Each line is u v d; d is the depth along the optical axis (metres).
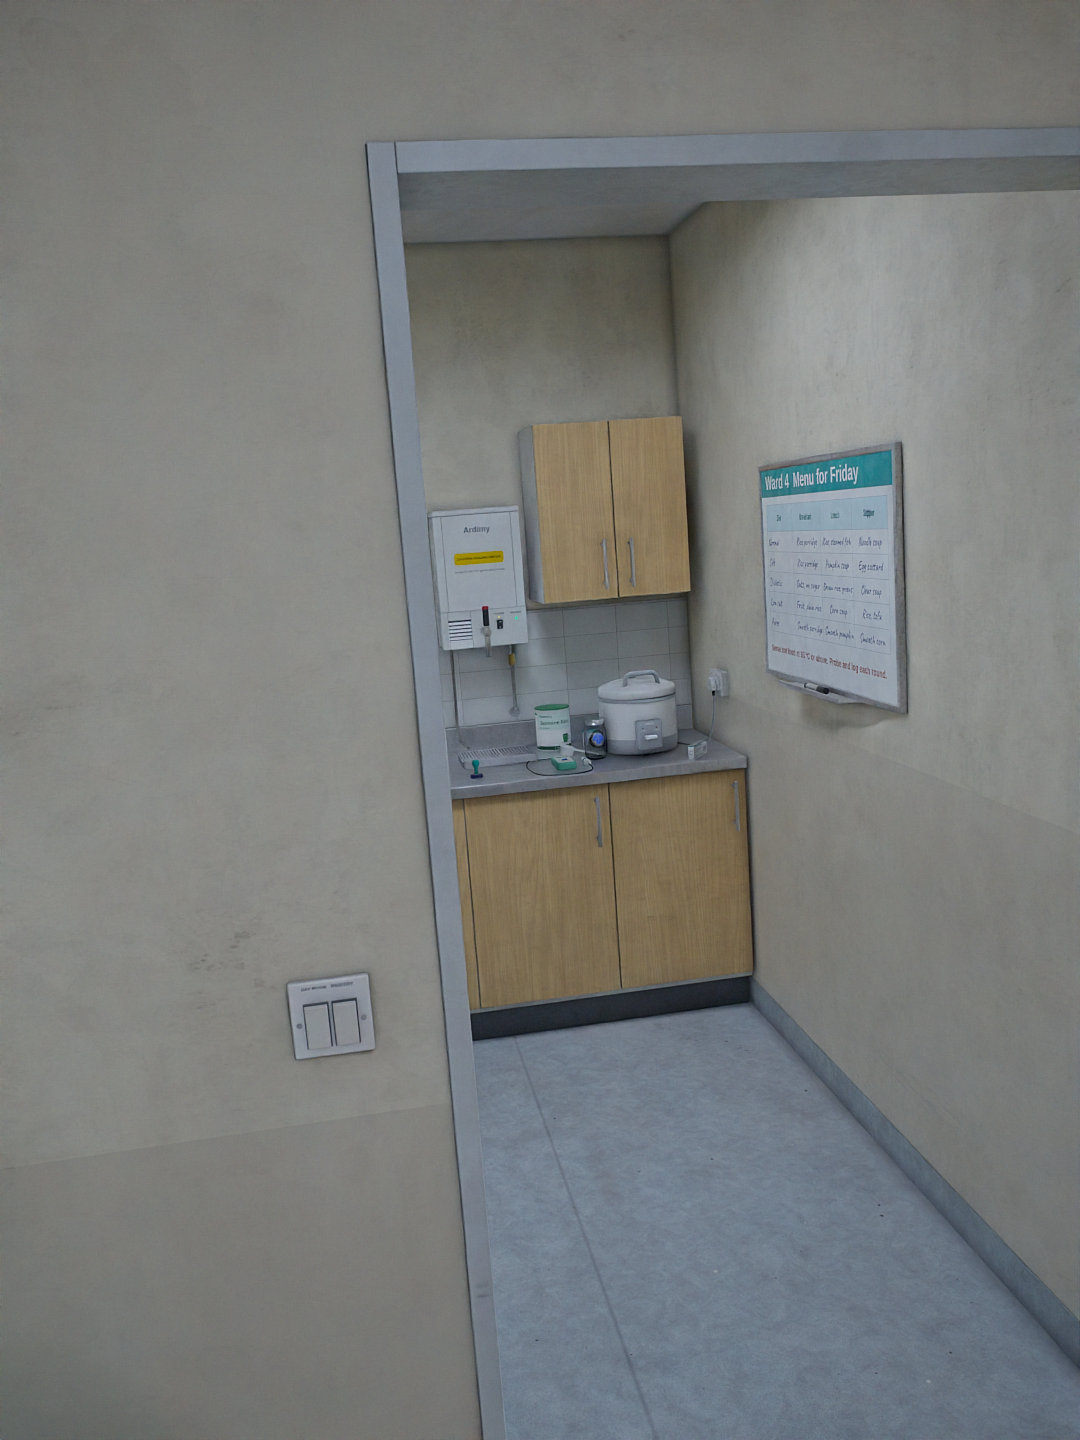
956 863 2.578
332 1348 1.314
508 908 3.837
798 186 1.287
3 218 1.091
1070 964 2.189
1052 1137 2.306
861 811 3.045
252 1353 1.299
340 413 1.167
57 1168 1.232
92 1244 1.250
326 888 1.236
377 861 1.240
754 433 3.542
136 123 1.098
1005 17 1.220
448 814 1.238
